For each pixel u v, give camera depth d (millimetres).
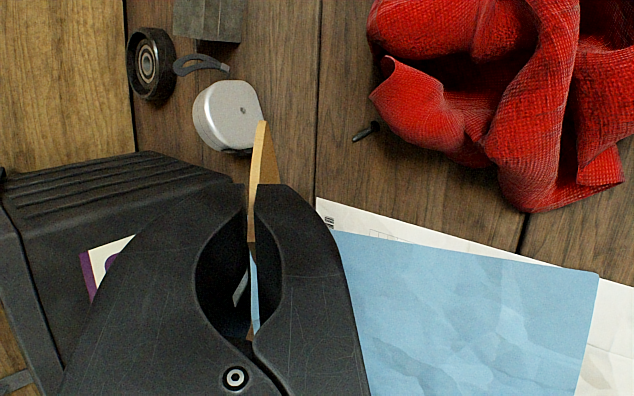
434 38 142
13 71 309
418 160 213
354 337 76
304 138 266
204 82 325
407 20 140
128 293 80
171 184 301
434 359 240
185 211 114
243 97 271
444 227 213
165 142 397
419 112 154
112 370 64
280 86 268
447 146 167
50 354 224
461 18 132
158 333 72
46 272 216
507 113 129
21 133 330
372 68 217
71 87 359
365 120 229
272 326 76
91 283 244
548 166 138
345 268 271
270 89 275
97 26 364
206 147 348
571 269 173
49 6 318
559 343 184
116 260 89
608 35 130
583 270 170
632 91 110
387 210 236
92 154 397
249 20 271
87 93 375
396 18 141
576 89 129
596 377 174
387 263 245
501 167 142
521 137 128
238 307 137
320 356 71
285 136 277
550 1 107
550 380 191
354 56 222
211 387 64
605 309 166
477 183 195
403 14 140
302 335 75
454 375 233
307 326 77
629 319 159
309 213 117
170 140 389
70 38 345
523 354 199
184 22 263
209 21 252
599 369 173
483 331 212
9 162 326
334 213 265
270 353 71
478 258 204
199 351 70
